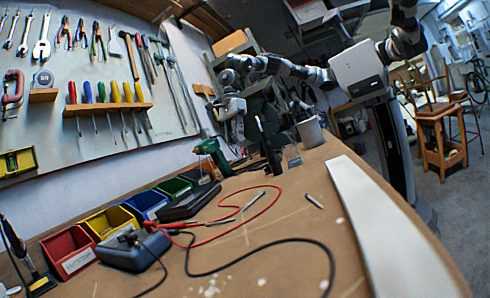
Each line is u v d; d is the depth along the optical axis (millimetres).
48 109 366
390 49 471
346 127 4301
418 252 54
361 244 91
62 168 384
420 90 5491
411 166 738
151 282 162
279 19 2754
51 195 338
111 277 186
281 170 421
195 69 1363
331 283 88
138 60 797
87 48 527
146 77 823
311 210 201
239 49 1376
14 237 123
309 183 287
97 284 169
